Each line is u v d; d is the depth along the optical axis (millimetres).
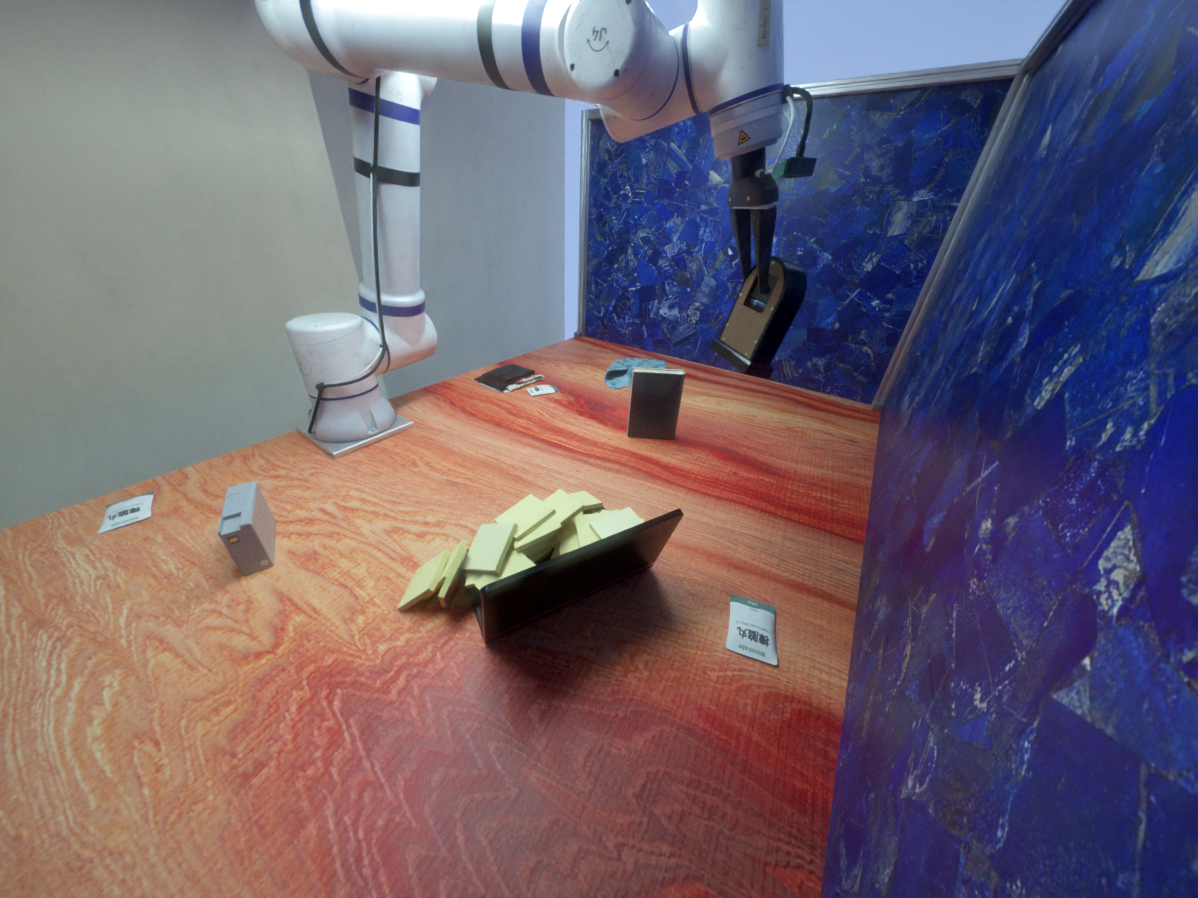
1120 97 373
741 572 678
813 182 1193
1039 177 534
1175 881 118
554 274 3145
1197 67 267
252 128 1064
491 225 2521
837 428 1169
